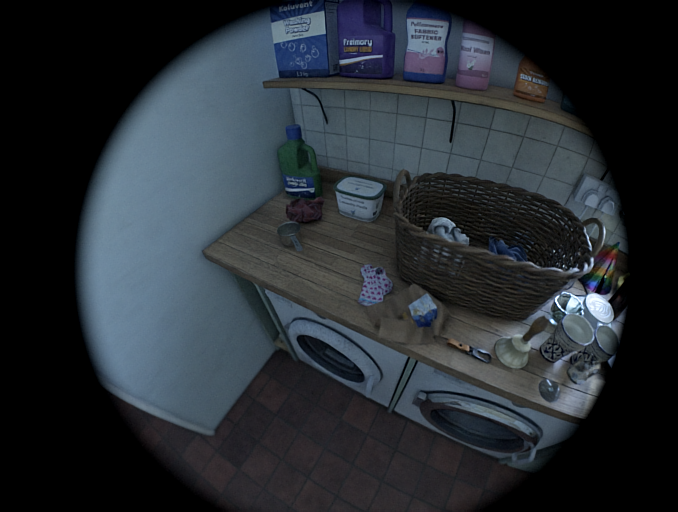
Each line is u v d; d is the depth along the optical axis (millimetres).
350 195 845
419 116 762
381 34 525
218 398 1157
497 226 759
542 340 559
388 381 973
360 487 1022
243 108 766
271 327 1354
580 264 479
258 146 886
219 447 1135
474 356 539
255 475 1053
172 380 868
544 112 434
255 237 864
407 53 536
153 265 683
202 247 825
